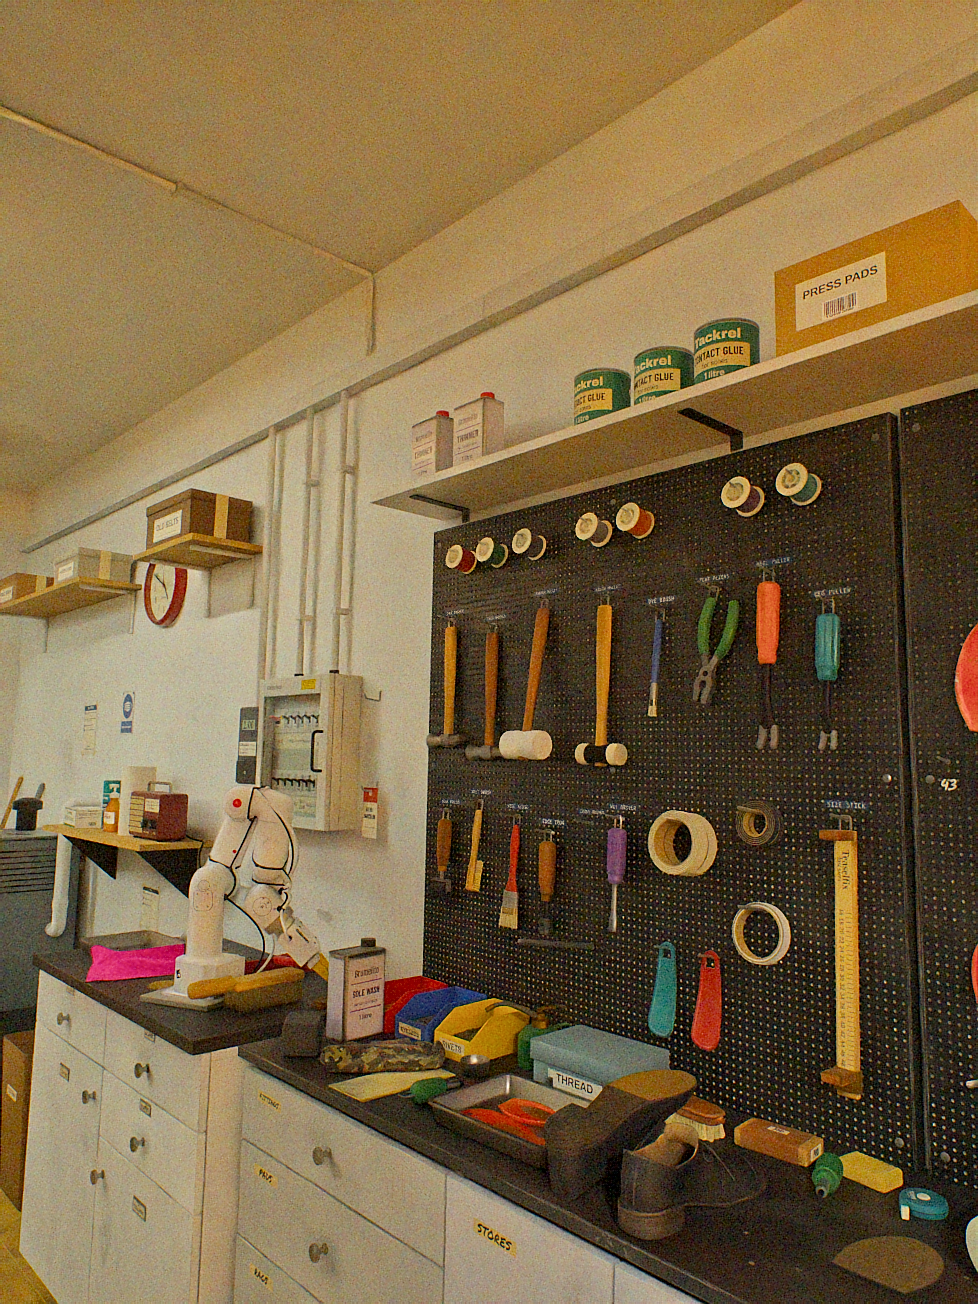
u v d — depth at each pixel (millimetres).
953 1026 1254
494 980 1912
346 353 2636
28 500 4781
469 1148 1325
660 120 1840
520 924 1874
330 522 2613
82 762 3885
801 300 1332
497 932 1919
